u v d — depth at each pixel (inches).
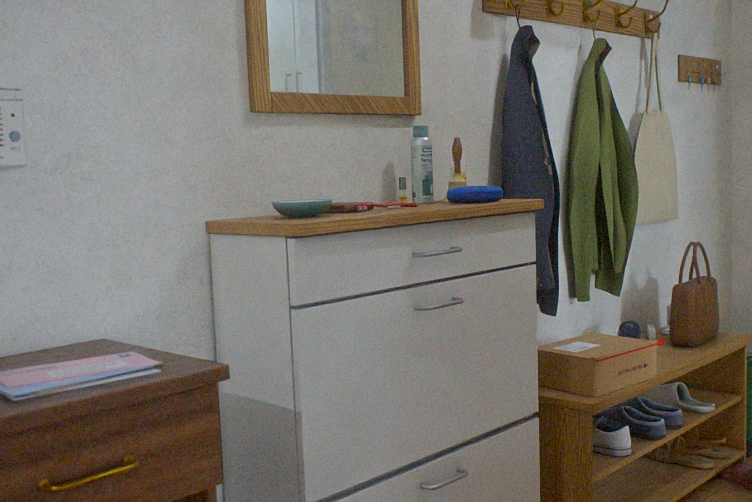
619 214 113.20
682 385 119.75
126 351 59.98
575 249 110.67
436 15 91.87
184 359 56.76
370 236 70.66
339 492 70.44
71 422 48.27
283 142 77.66
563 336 112.35
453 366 79.06
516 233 85.28
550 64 107.66
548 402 95.22
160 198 68.90
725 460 120.26
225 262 70.52
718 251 146.23
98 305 65.44
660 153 124.72
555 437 95.51
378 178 86.57
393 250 72.69
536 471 89.57
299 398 66.09
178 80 69.63
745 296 149.40
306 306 66.82
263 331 68.09
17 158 58.39
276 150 77.13
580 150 109.61
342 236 68.41
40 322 62.24
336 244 67.98
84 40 63.75
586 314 116.23
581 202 109.93
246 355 69.84
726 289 149.29
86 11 63.76
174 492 53.29
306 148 79.64
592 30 110.96
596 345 100.21
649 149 122.46
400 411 74.14
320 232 65.65
